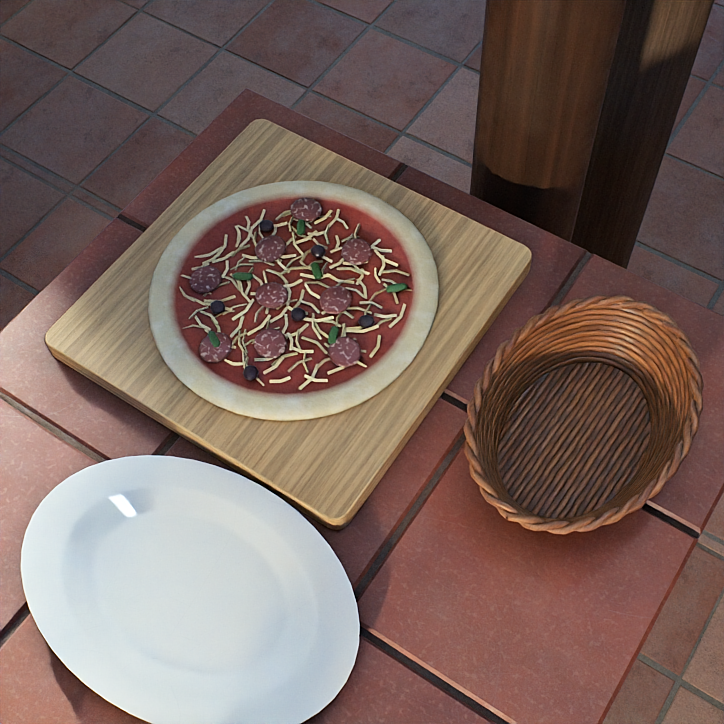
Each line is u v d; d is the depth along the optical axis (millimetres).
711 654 1792
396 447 923
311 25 2668
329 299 995
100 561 886
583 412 958
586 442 941
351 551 895
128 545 893
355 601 851
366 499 921
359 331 977
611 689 829
